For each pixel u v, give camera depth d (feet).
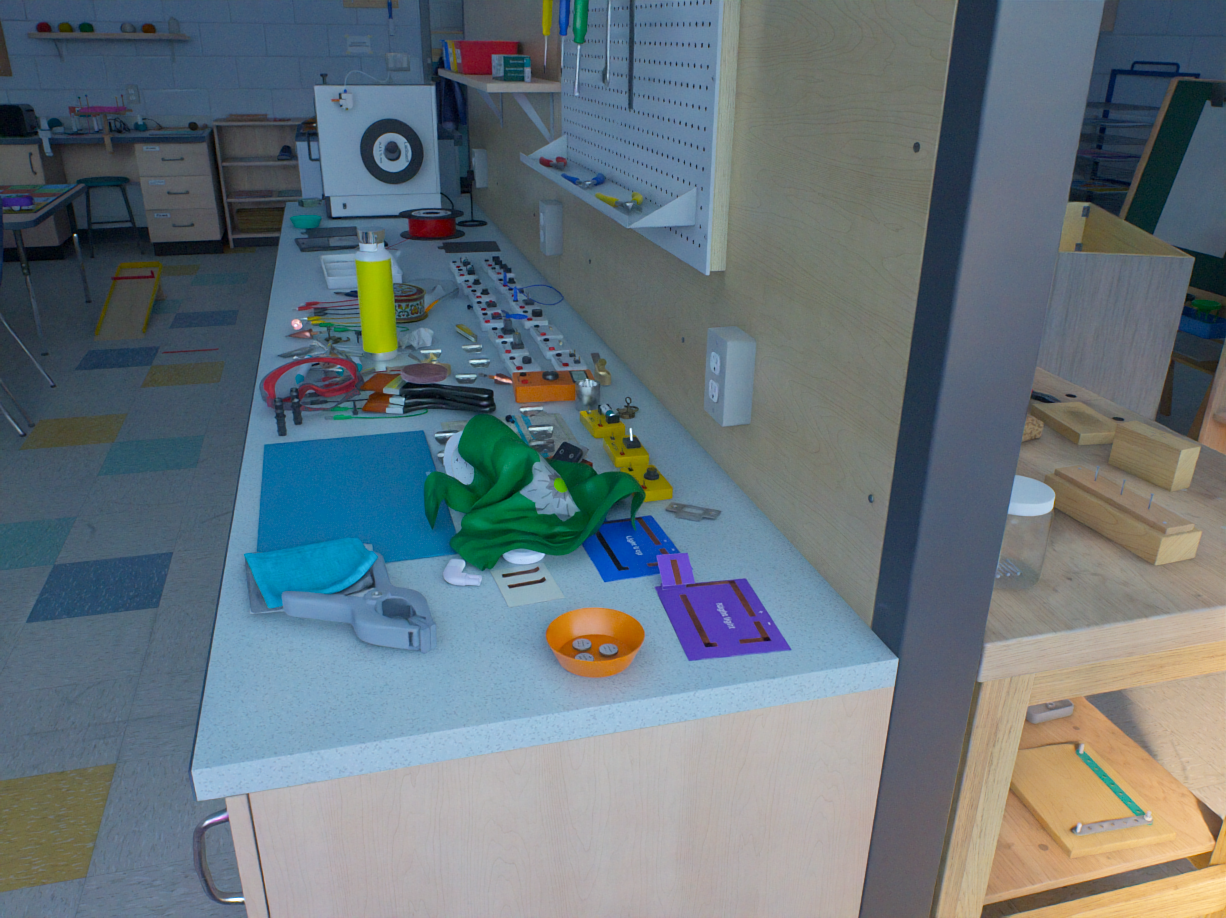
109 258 20.702
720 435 4.761
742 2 4.035
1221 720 7.053
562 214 7.581
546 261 8.333
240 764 2.817
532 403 5.583
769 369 4.131
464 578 3.723
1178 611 3.633
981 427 3.042
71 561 8.933
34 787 6.270
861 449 3.444
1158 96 17.189
